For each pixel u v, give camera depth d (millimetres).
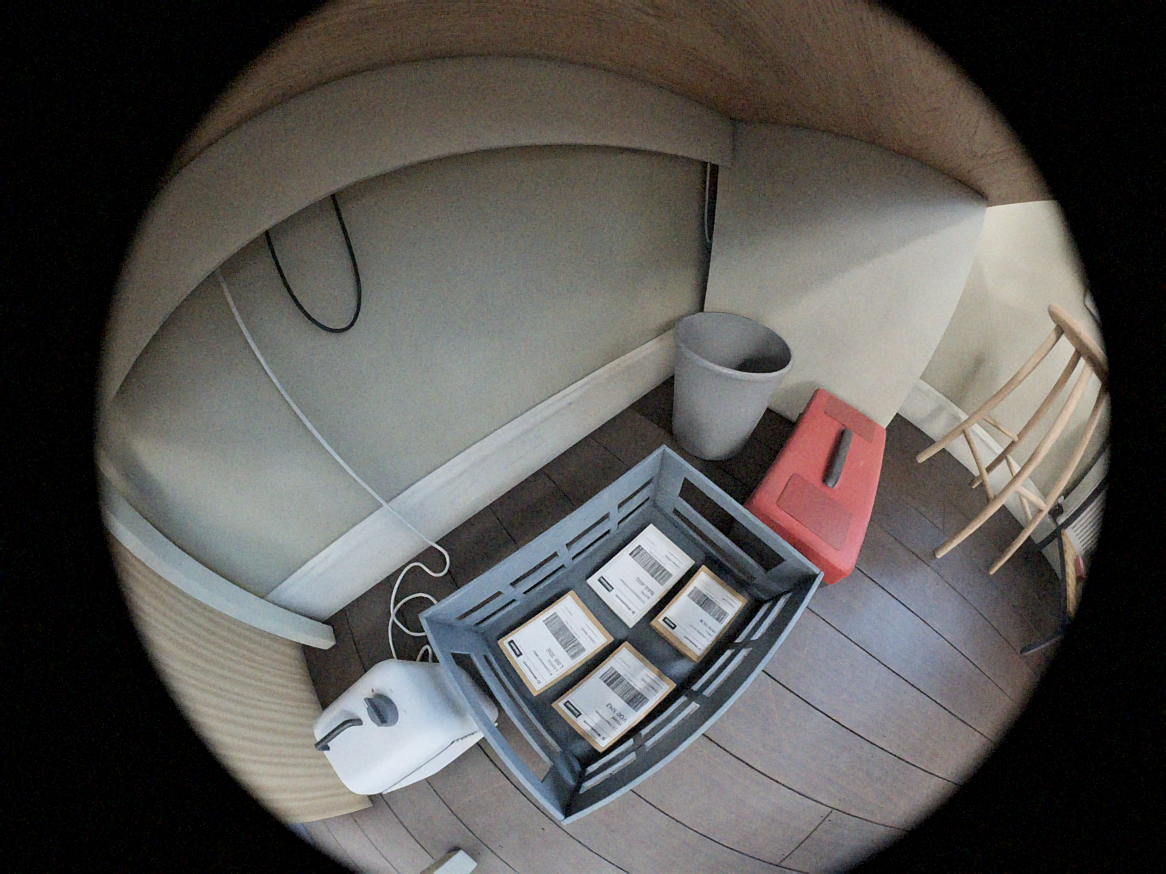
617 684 327
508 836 125
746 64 127
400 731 144
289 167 80
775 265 526
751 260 564
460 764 226
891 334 390
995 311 265
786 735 235
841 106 136
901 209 240
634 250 518
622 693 316
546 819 164
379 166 144
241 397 172
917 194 195
